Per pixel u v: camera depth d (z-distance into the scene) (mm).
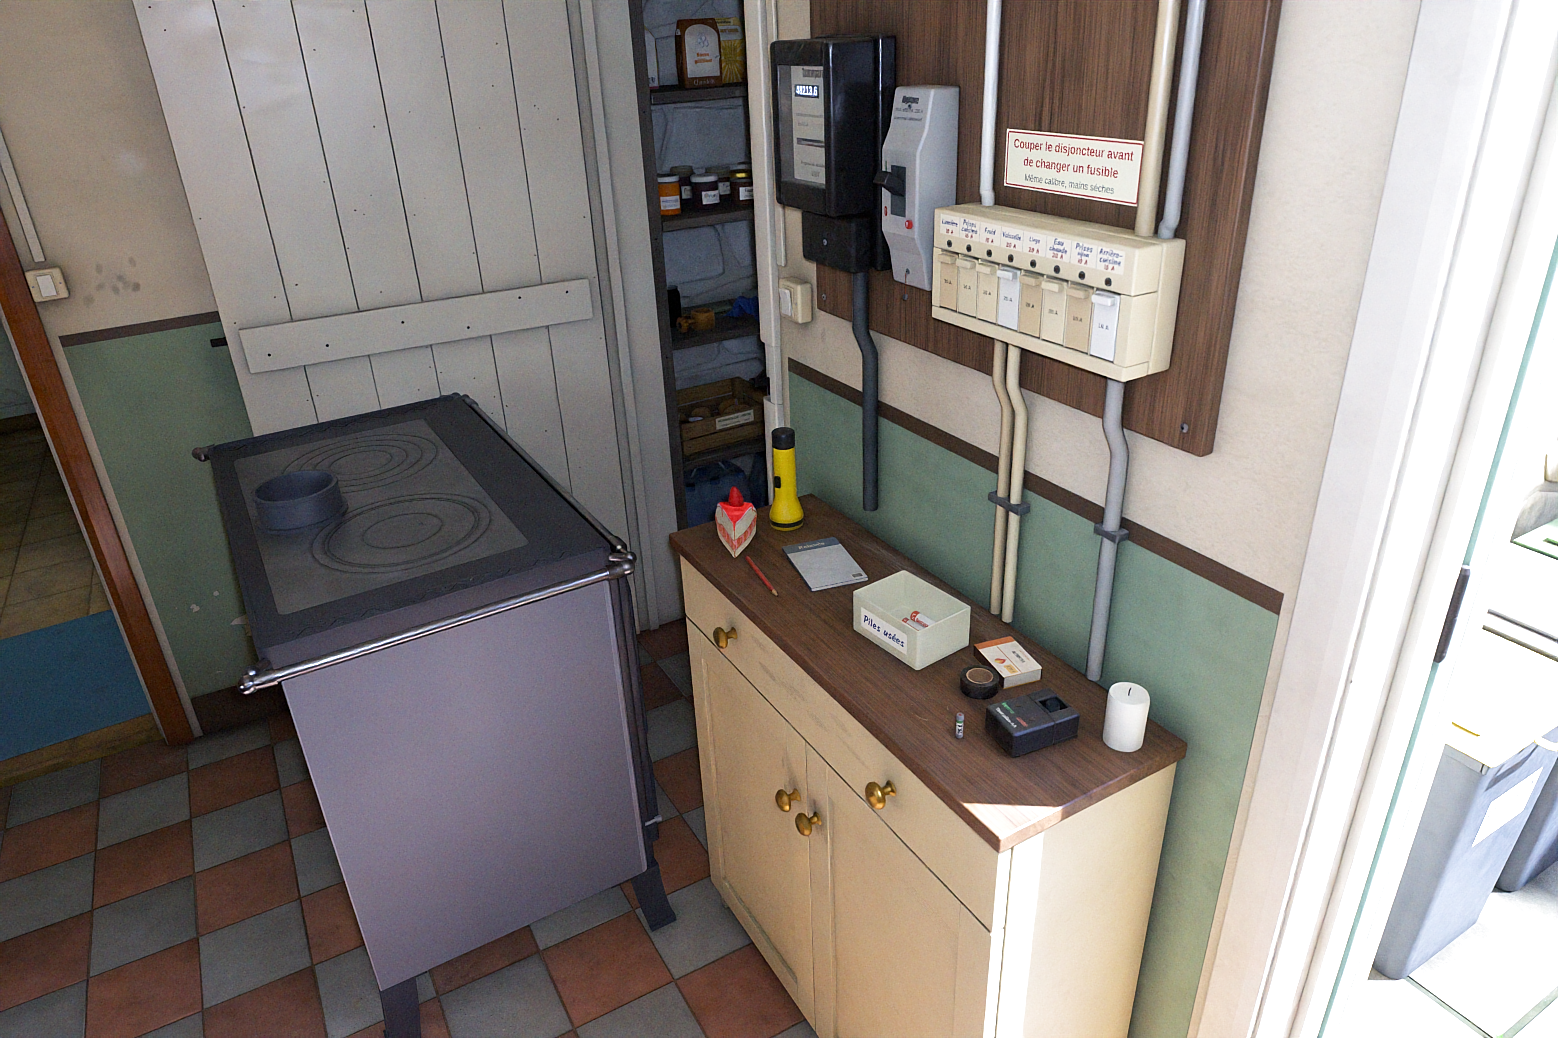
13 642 3085
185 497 2399
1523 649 1762
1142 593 1161
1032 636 1361
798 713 1416
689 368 3266
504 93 2240
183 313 2256
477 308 2377
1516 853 1928
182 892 2138
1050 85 1065
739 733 1671
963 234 1144
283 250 2170
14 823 2352
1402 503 870
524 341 2476
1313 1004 1195
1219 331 960
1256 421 971
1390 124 792
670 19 2818
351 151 2153
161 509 2383
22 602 3325
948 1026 1271
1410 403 825
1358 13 791
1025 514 1309
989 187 1171
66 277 2122
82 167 2066
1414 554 917
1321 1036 1300
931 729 1181
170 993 1906
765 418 1875
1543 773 1715
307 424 2330
